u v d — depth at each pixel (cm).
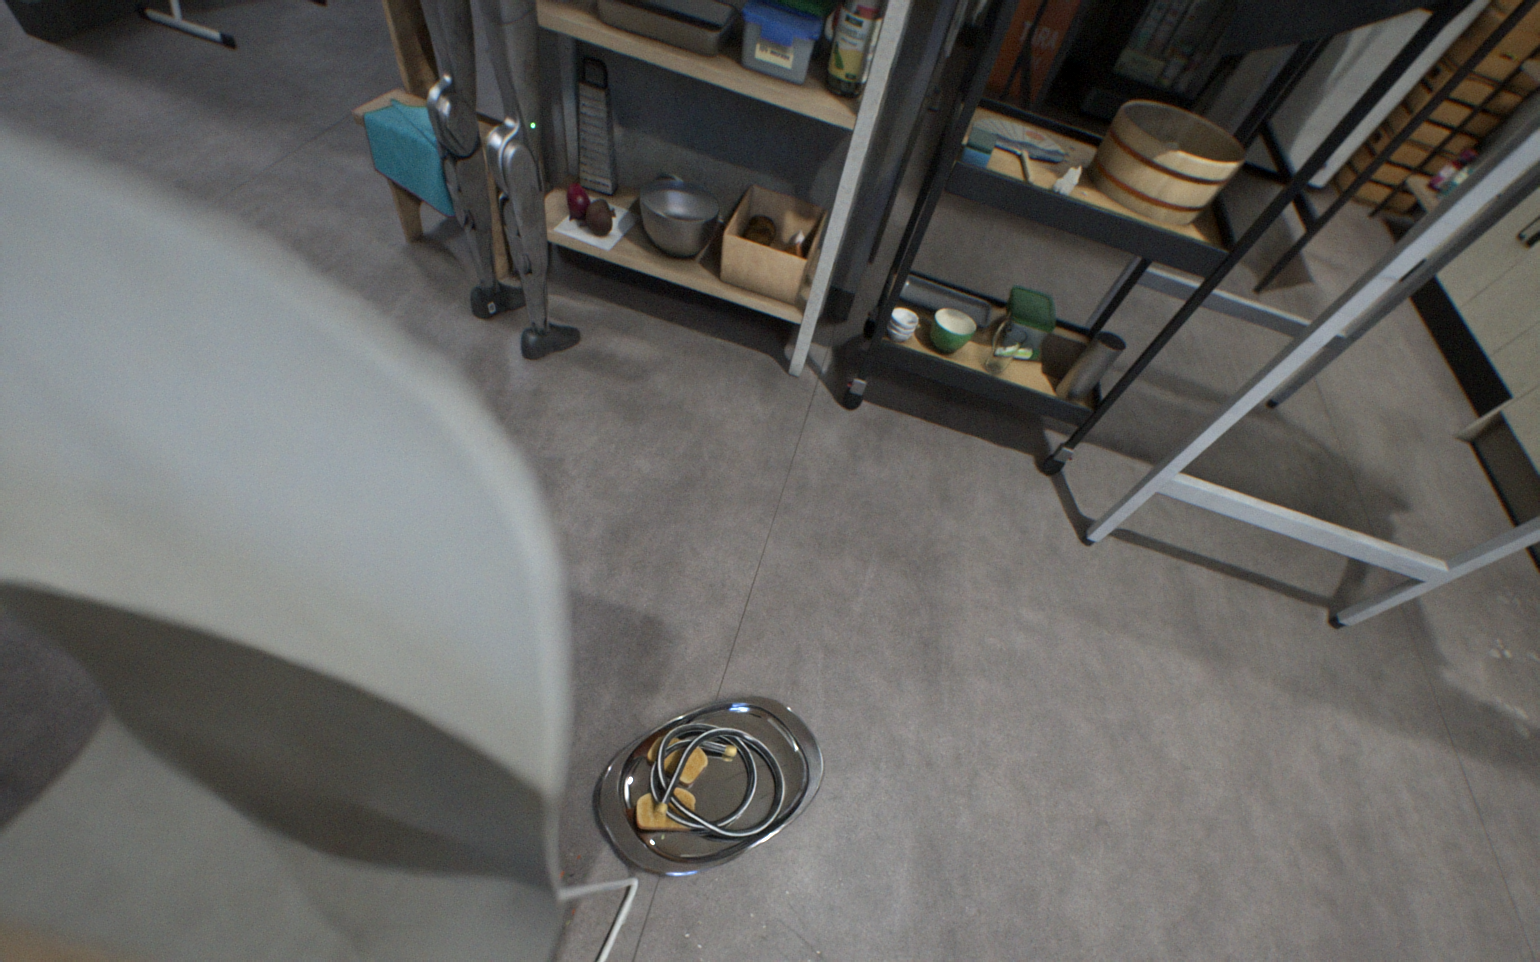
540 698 19.8
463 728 28.3
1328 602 142.8
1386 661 136.5
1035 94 268.2
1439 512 168.6
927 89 128.9
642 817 90.1
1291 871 106.9
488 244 130.1
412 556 18.8
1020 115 117.2
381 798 42.5
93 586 30.6
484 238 128.3
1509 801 122.8
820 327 162.0
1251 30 79.8
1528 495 170.4
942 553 129.7
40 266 15.8
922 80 119.6
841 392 150.2
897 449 143.5
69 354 18.2
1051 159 109.8
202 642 33.7
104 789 40.7
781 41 100.0
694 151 140.7
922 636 118.2
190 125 158.6
